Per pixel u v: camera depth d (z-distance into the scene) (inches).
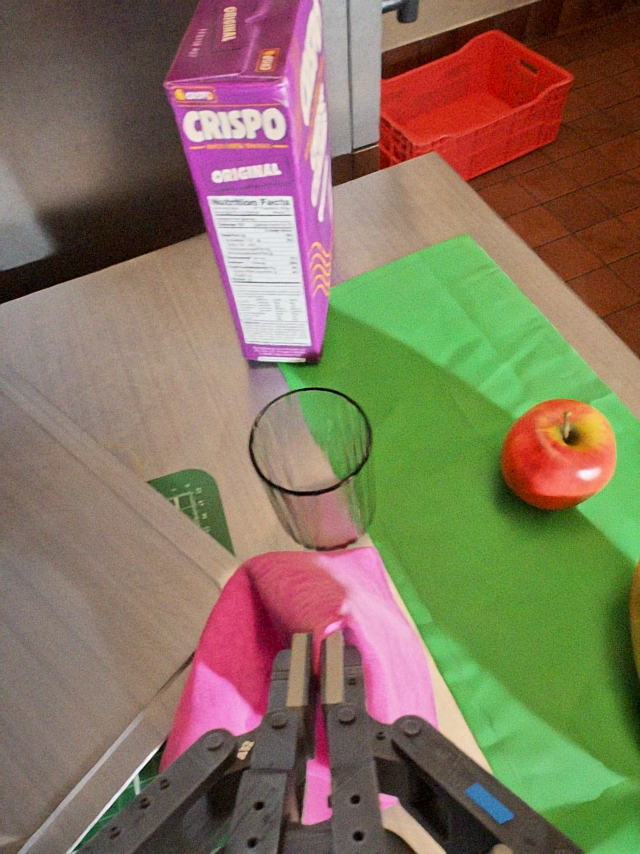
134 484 14.92
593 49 91.89
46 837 11.09
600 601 13.74
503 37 79.86
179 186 22.68
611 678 12.88
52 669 12.54
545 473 13.30
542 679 12.97
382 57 85.54
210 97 11.34
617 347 17.58
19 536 14.24
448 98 88.03
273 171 12.60
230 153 12.41
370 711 8.18
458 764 6.07
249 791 5.81
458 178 22.27
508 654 13.28
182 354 18.72
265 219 13.62
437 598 14.06
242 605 12.69
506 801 5.64
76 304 20.26
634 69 88.16
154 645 12.64
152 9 17.92
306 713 7.14
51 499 14.71
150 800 6.07
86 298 20.38
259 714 12.44
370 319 18.86
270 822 5.48
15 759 11.70
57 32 17.38
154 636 12.74
